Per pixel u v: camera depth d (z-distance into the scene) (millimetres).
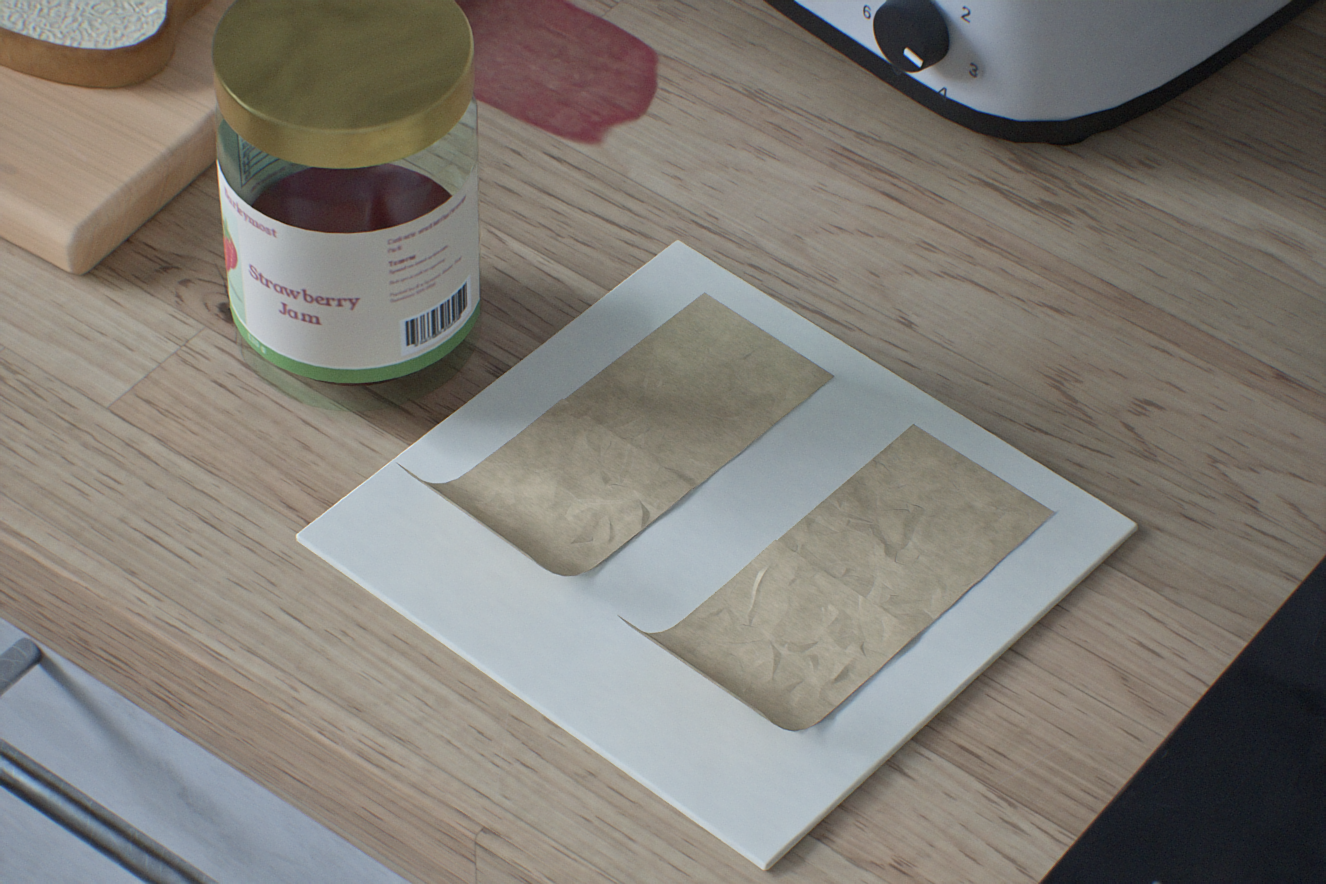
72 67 1147
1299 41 1202
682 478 1066
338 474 1070
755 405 1086
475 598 1035
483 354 1103
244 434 1080
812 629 1029
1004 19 1126
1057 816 991
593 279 1125
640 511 1057
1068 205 1149
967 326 1113
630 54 1192
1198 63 1169
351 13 1040
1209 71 1177
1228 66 1193
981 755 1005
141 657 1043
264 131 1015
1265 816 985
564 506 1058
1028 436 1084
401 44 1031
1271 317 1118
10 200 1119
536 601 1035
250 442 1078
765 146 1165
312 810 1033
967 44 1139
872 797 995
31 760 1140
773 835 982
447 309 1070
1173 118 1176
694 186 1153
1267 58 1196
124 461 1072
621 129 1170
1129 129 1173
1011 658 1028
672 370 1095
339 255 1038
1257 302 1122
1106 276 1129
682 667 1020
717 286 1119
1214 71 1179
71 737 1195
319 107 1014
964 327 1113
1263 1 1176
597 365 1096
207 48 1165
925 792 996
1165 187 1155
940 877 977
